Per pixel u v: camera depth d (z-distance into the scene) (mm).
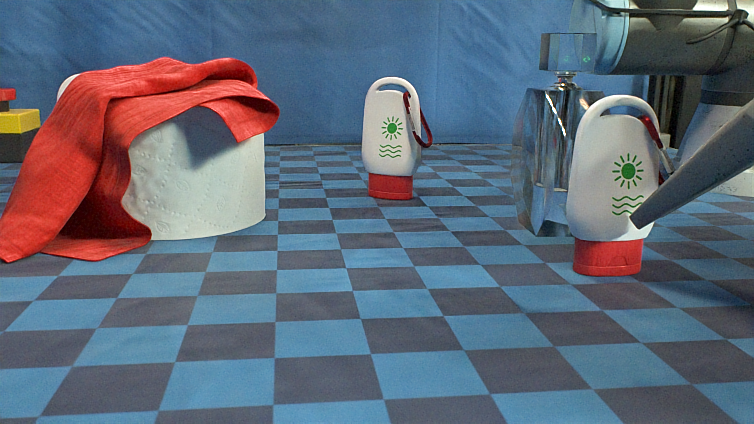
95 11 900
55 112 505
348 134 992
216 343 321
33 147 492
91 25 905
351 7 955
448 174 757
